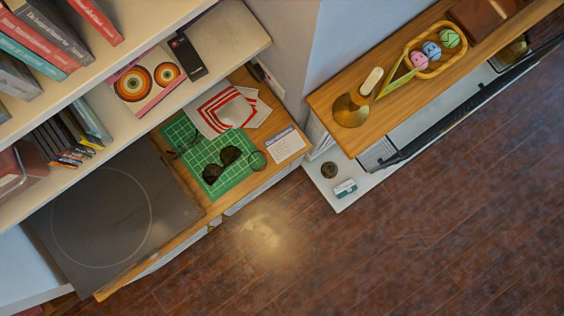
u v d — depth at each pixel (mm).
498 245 2265
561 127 2334
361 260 2253
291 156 1503
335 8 711
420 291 2238
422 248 2261
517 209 2286
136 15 690
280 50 1050
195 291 2231
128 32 687
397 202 2286
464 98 2307
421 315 2225
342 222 2273
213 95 1519
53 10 622
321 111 1195
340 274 2245
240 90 1525
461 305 2232
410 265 2252
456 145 2320
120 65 696
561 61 2373
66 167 954
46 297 1335
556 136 2329
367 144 1185
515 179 2303
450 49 1208
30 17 517
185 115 1513
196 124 1509
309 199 2285
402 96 1200
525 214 2283
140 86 1014
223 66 1031
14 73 607
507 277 2248
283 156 1502
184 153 1495
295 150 1504
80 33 686
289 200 2284
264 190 2176
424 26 1222
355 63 1210
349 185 2233
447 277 2246
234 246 2257
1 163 854
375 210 2281
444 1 1230
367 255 2256
